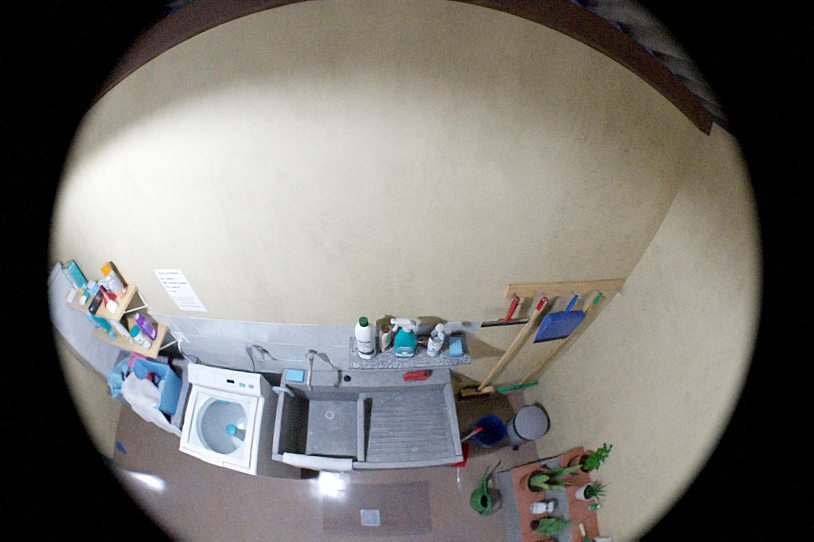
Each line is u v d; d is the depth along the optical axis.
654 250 0.919
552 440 1.646
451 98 0.553
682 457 0.449
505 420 2.082
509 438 1.804
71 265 0.621
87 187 0.455
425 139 0.631
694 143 0.523
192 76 0.390
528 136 0.623
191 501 1.079
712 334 0.511
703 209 0.568
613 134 0.587
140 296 0.950
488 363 1.623
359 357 1.172
